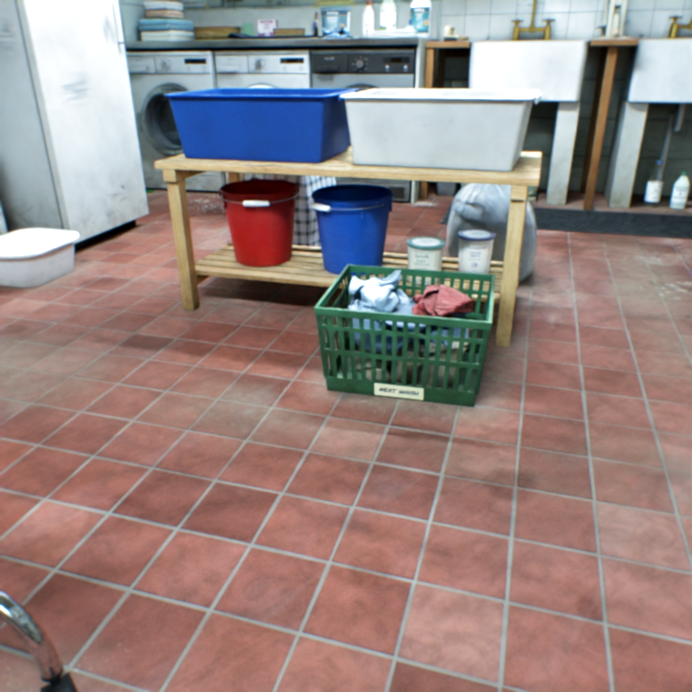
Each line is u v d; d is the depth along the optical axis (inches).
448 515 47.95
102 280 98.82
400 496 50.06
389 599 40.62
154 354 74.35
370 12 146.59
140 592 41.44
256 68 143.56
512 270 71.01
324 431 58.73
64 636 38.29
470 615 39.43
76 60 104.40
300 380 68.08
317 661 36.55
